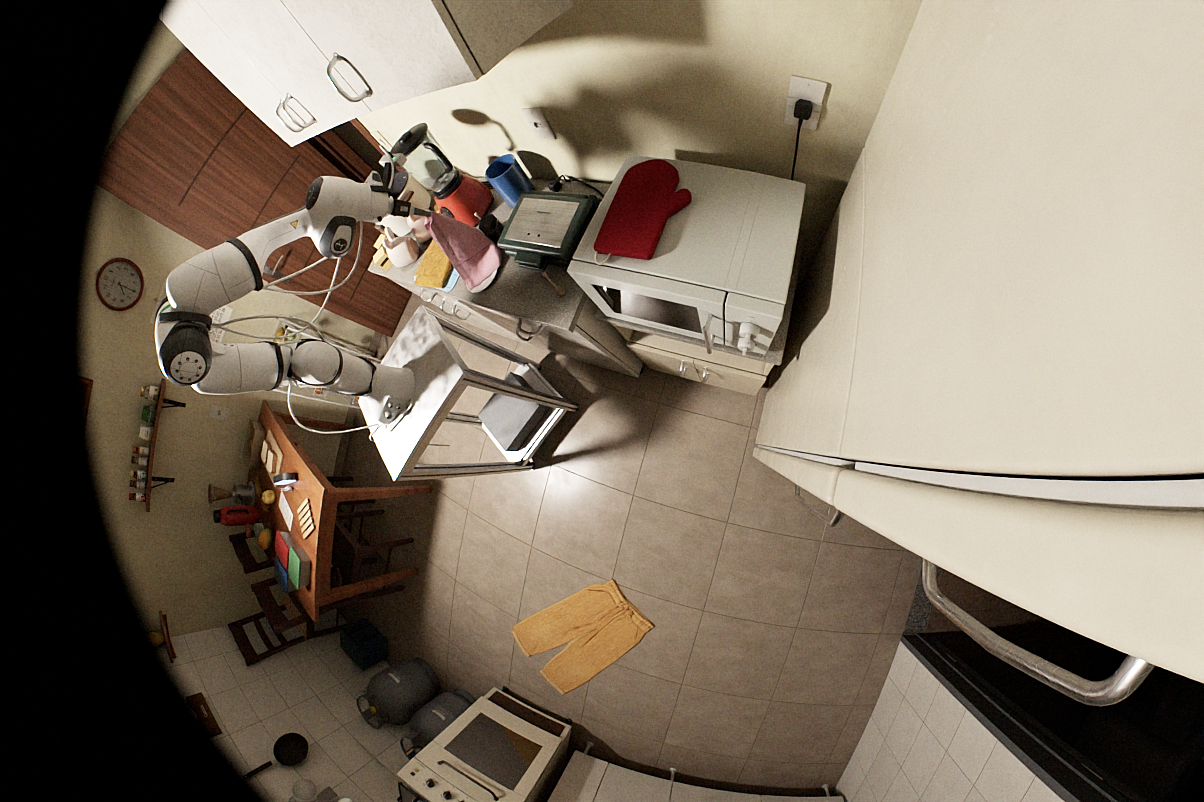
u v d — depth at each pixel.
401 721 0.558
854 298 0.460
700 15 0.423
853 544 1.340
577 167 0.905
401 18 0.191
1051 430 0.096
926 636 1.137
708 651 1.168
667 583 1.289
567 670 1.087
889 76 0.446
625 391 1.591
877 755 0.758
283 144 0.589
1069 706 0.729
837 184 0.752
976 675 0.732
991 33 0.141
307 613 0.488
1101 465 0.067
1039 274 0.118
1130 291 0.065
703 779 0.854
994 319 0.152
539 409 1.334
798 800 0.692
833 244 0.701
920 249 0.267
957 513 0.141
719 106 0.620
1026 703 0.841
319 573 0.562
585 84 0.602
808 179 0.766
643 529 1.375
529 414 1.303
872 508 0.243
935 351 0.214
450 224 0.688
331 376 0.424
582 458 1.480
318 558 0.577
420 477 0.740
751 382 1.187
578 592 1.248
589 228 0.633
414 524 1.296
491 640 1.110
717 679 1.111
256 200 0.545
